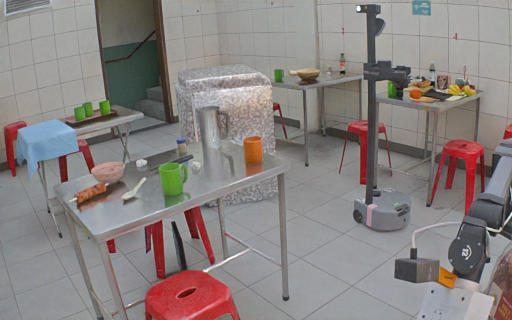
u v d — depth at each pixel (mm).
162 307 1358
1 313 1902
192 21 5555
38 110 4505
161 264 2266
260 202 3167
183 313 1326
